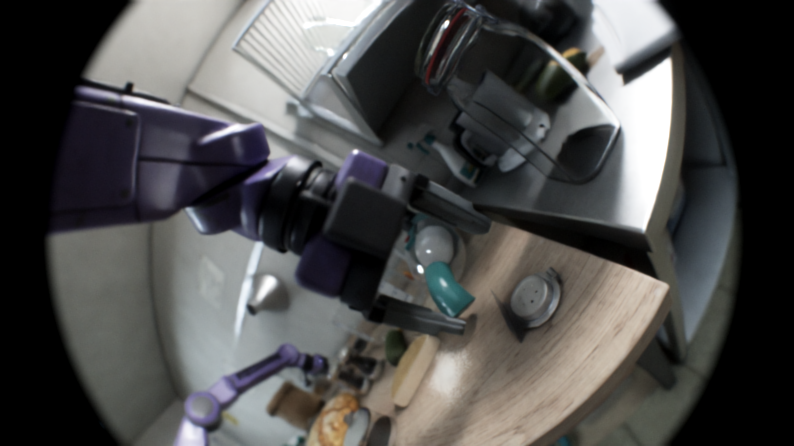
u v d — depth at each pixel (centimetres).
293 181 9.7
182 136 6.1
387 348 39.4
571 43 27.7
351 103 38.0
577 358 10.3
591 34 19.2
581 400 7.8
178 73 51.3
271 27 57.0
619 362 7.0
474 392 17.9
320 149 67.3
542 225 70.0
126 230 59.6
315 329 83.4
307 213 10.0
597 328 10.2
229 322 87.5
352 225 9.2
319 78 62.5
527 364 14.6
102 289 43.9
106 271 47.2
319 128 67.1
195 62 56.2
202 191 7.9
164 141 5.2
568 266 16.4
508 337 19.1
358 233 9.2
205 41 52.3
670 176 6.9
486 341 22.0
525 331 17.4
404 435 21.4
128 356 62.8
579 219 15.8
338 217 9.0
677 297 11.1
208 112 66.0
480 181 52.1
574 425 13.0
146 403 73.9
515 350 17.1
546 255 20.5
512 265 26.0
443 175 68.0
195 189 7.4
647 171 8.7
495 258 31.2
